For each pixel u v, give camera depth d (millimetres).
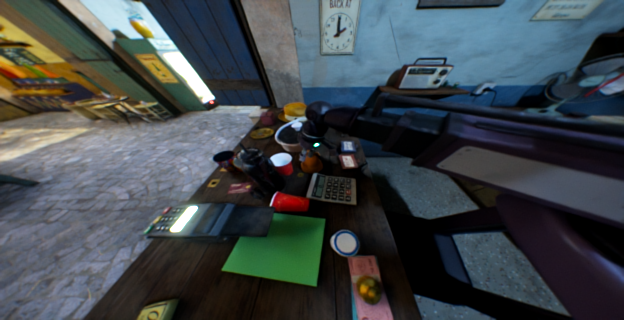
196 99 2837
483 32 712
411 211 1180
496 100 1046
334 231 373
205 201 451
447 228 702
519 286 809
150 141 2128
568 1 615
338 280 296
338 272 306
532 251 227
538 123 144
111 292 286
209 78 954
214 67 890
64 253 973
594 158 124
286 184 502
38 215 1200
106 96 2241
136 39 1999
